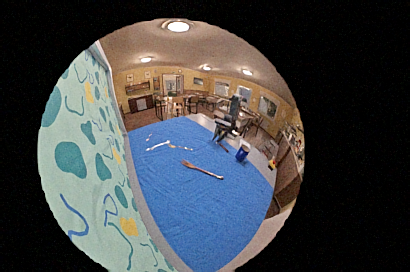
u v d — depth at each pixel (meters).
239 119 1.186
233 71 1.836
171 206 0.304
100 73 0.180
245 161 0.440
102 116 0.266
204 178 0.393
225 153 0.510
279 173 0.654
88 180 0.100
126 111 3.960
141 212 0.280
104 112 0.297
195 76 4.085
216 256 0.086
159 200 0.325
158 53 1.331
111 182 0.201
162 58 1.832
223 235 0.167
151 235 0.205
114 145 0.368
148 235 0.196
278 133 1.453
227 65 1.476
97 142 0.190
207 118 0.971
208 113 3.413
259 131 2.466
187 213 0.276
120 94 3.132
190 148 0.560
